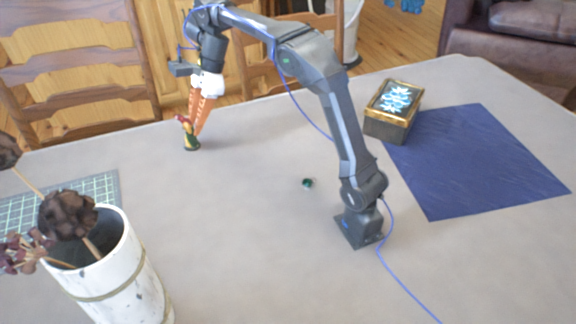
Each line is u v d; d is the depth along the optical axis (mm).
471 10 2107
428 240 780
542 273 728
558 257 755
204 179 900
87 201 320
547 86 2173
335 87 622
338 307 672
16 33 1725
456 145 1005
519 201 862
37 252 393
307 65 611
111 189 868
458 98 1174
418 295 691
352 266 733
